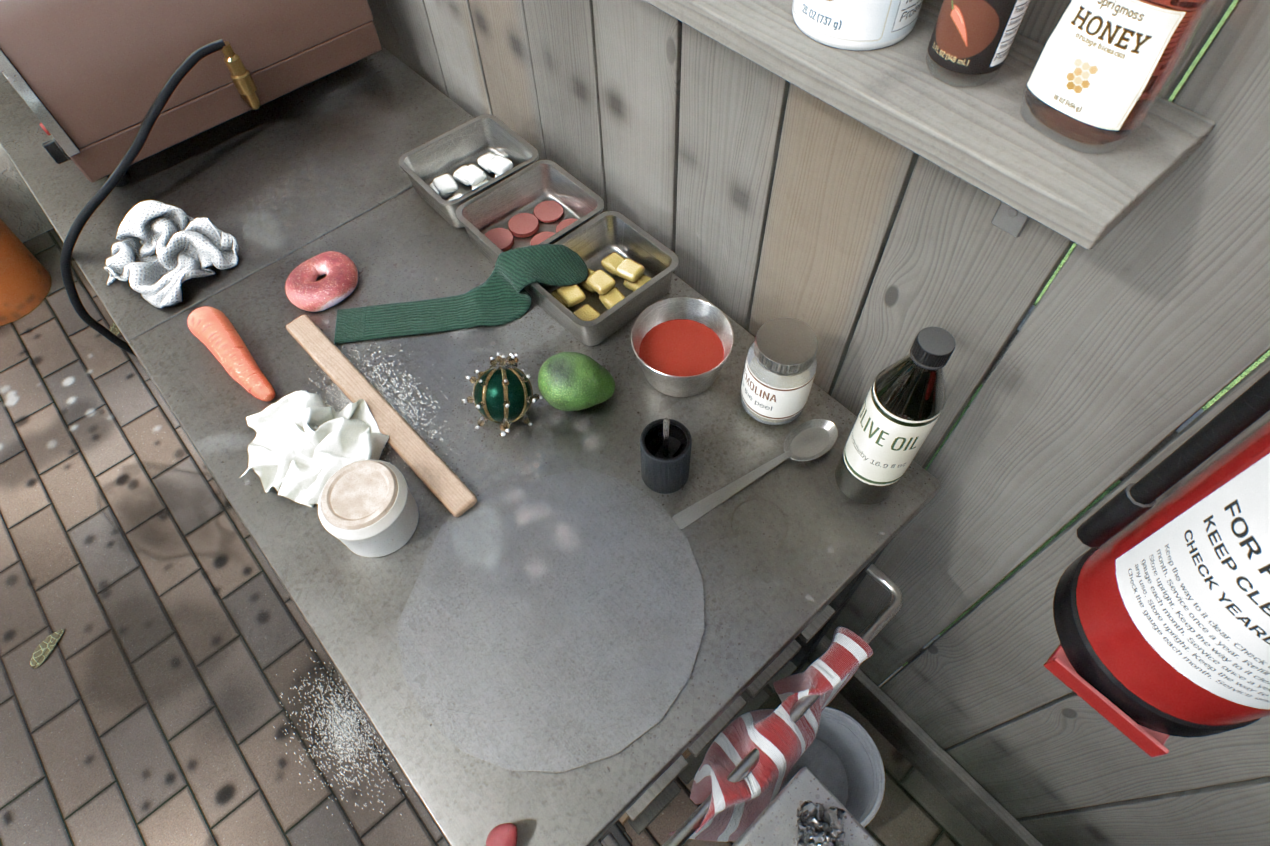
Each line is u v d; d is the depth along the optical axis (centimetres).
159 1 97.1
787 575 71.7
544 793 61.7
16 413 189.5
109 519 171.9
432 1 111.2
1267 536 38.9
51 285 214.5
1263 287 46.8
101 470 179.4
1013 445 72.0
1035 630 86.8
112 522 171.5
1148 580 48.1
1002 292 62.2
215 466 80.2
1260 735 69.3
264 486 77.6
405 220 101.2
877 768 122.9
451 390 85.1
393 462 79.9
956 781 126.7
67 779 141.3
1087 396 61.9
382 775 140.3
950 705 115.7
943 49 44.2
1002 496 77.6
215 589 161.8
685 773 124.9
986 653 98.3
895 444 64.9
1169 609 46.5
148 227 96.4
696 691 66.0
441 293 93.5
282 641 155.0
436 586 71.8
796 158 71.7
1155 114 43.7
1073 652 56.7
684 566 72.2
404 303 92.2
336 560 73.8
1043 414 66.7
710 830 76.9
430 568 72.8
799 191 74.1
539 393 84.5
